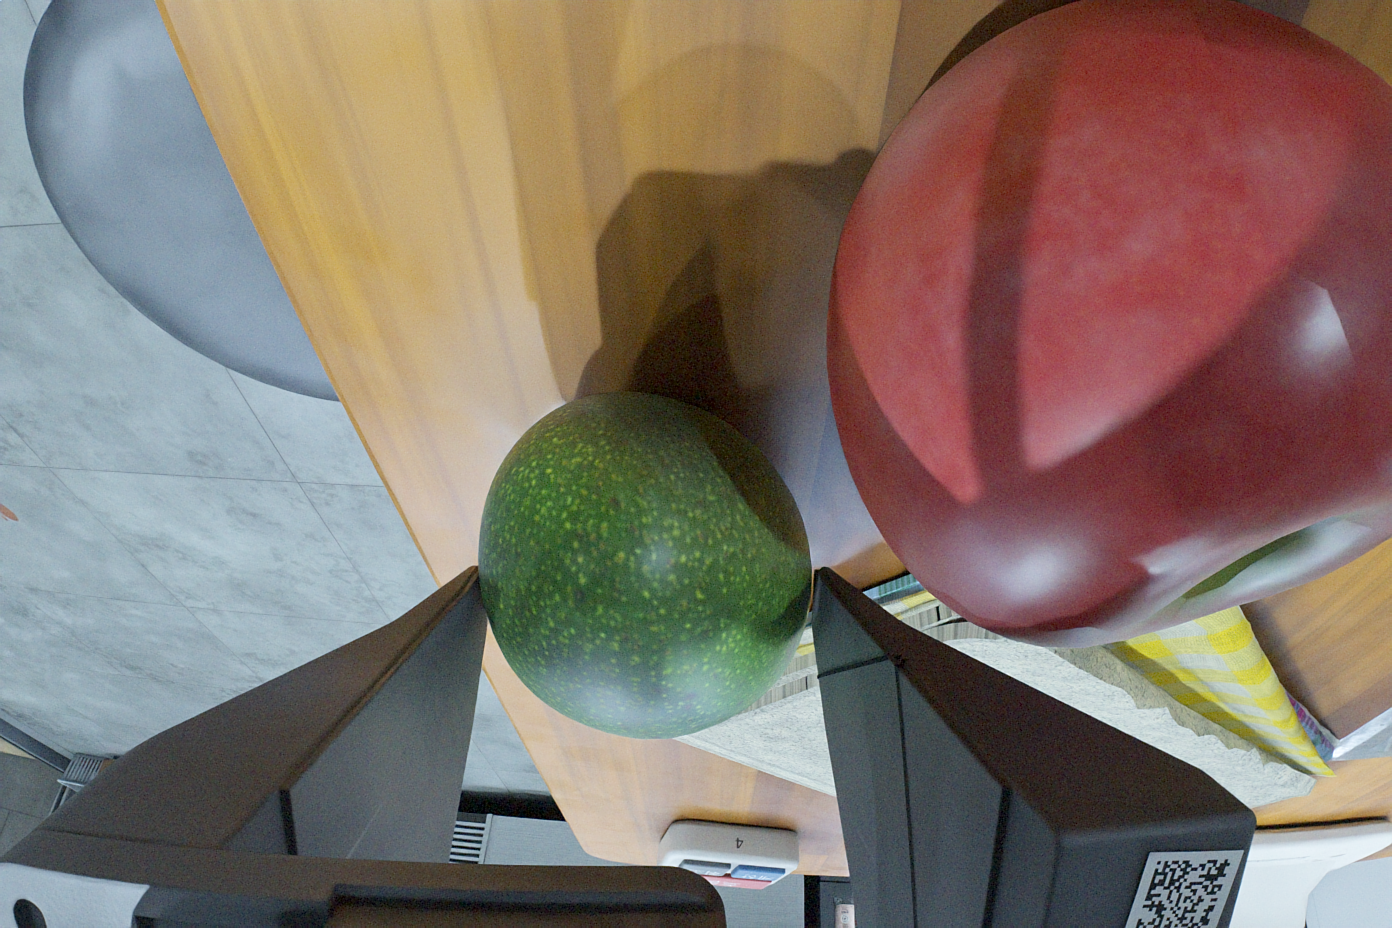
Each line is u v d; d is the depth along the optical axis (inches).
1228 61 2.14
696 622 4.21
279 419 51.45
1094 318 2.16
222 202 17.44
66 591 77.04
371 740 3.32
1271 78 2.08
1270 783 10.10
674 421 4.62
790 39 3.71
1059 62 2.47
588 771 13.28
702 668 4.37
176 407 51.20
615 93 3.99
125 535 65.99
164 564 69.64
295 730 2.97
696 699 4.51
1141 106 2.19
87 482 59.65
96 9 13.79
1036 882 2.51
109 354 47.40
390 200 4.58
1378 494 2.17
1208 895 2.44
